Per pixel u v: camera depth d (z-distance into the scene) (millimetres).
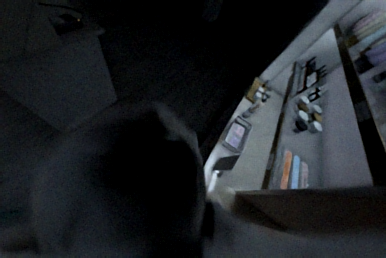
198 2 2733
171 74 1962
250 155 838
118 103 1488
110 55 1749
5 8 530
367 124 300
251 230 53
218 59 2556
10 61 635
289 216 442
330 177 525
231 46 2963
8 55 600
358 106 347
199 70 2218
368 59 530
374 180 232
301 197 329
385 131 469
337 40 673
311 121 689
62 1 882
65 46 779
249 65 2849
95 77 1078
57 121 1042
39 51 698
